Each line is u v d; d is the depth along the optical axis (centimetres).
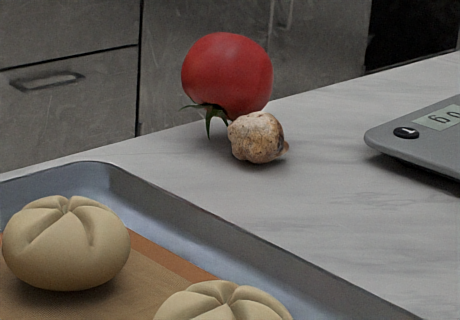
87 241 49.7
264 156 68.7
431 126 74.3
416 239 61.6
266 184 67.3
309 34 301.5
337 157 72.5
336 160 72.0
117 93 256.0
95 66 248.2
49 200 51.6
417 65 94.6
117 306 50.9
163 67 264.0
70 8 237.4
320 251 59.2
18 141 239.1
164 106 268.8
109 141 259.4
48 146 245.9
